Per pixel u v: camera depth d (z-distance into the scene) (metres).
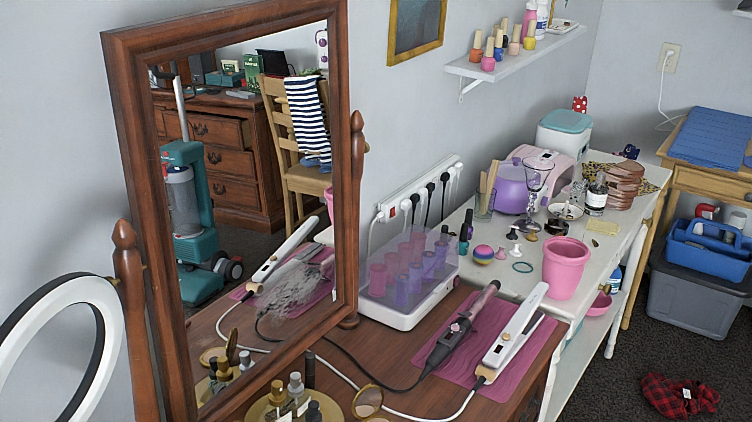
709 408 2.366
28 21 0.808
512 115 2.321
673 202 2.937
